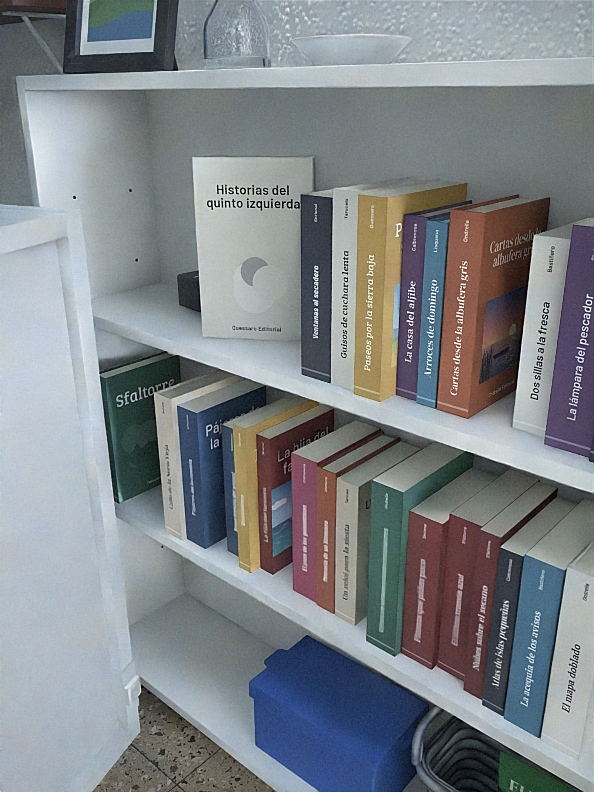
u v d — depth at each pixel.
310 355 0.727
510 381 0.687
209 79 0.677
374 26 0.762
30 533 0.853
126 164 1.011
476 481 0.763
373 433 0.852
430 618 0.733
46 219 0.778
